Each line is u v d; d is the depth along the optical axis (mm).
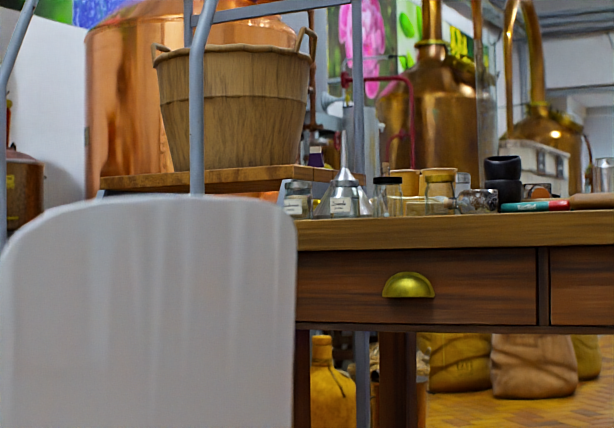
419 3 10755
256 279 951
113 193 2563
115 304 807
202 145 1935
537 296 1668
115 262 807
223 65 2400
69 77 5618
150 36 4459
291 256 1044
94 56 4659
